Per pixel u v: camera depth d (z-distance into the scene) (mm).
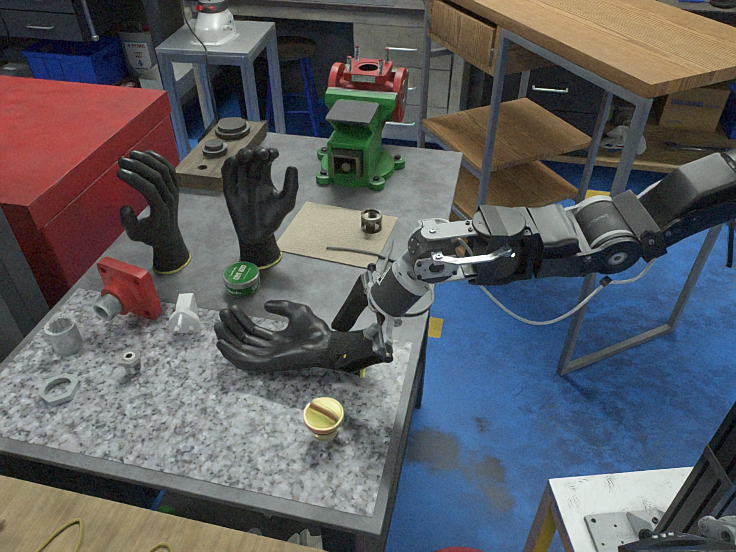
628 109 2916
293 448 755
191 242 1096
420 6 2536
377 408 802
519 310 2181
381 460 741
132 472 731
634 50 1472
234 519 1341
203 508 1362
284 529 1323
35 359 875
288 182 974
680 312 2028
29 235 1051
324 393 823
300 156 1345
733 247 2465
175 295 983
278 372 853
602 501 1100
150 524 680
